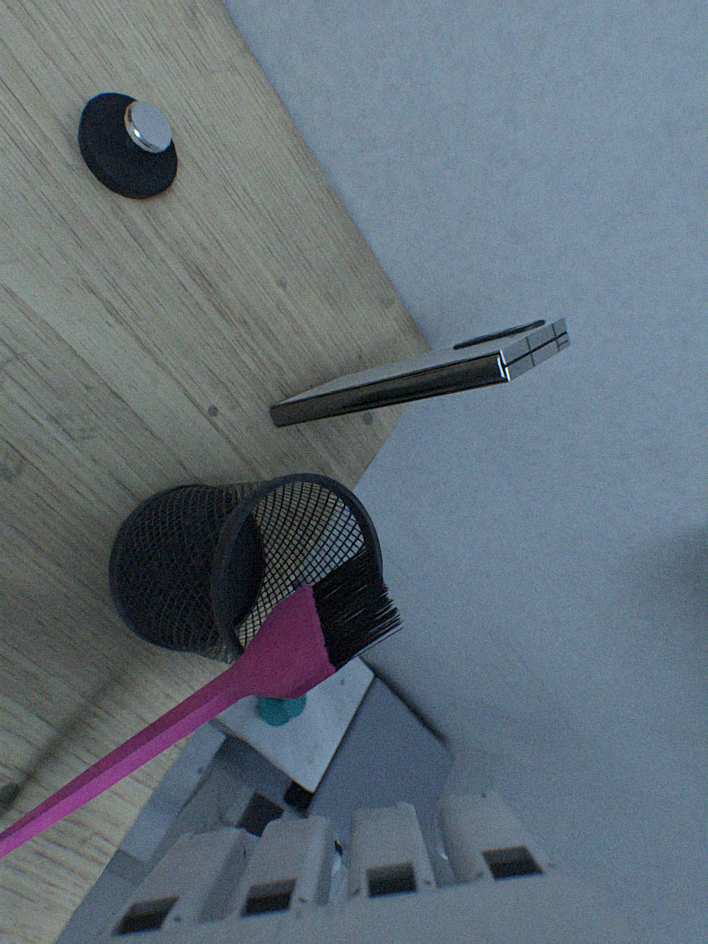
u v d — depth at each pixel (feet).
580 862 2.990
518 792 3.404
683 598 1.746
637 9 0.862
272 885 0.340
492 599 2.299
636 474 1.490
